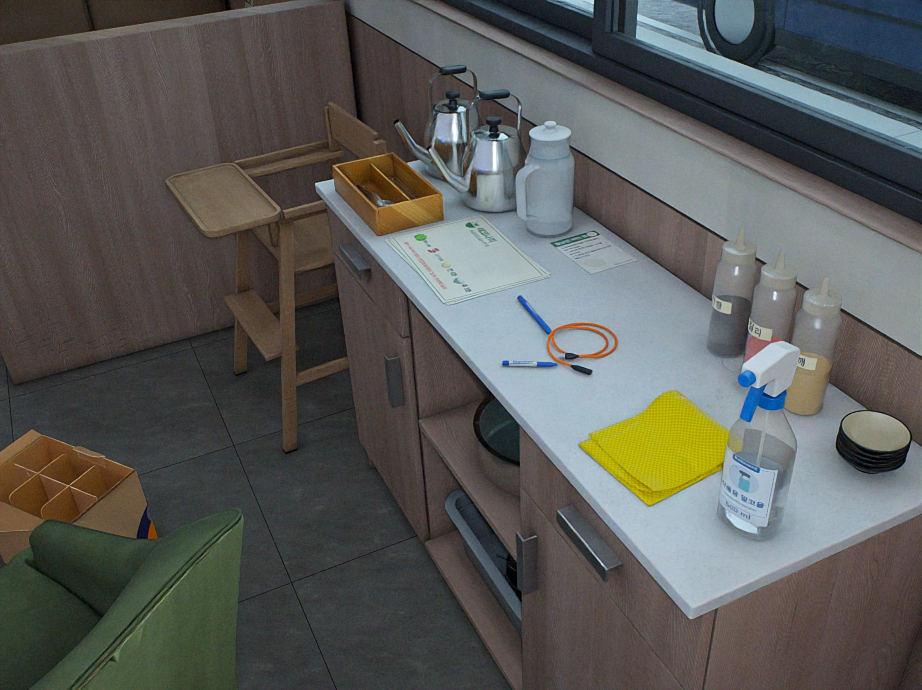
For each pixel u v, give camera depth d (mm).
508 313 1576
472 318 1568
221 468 2614
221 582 1370
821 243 1307
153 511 2477
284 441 2643
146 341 3145
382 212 1826
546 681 1629
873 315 1255
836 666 1277
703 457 1229
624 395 1365
